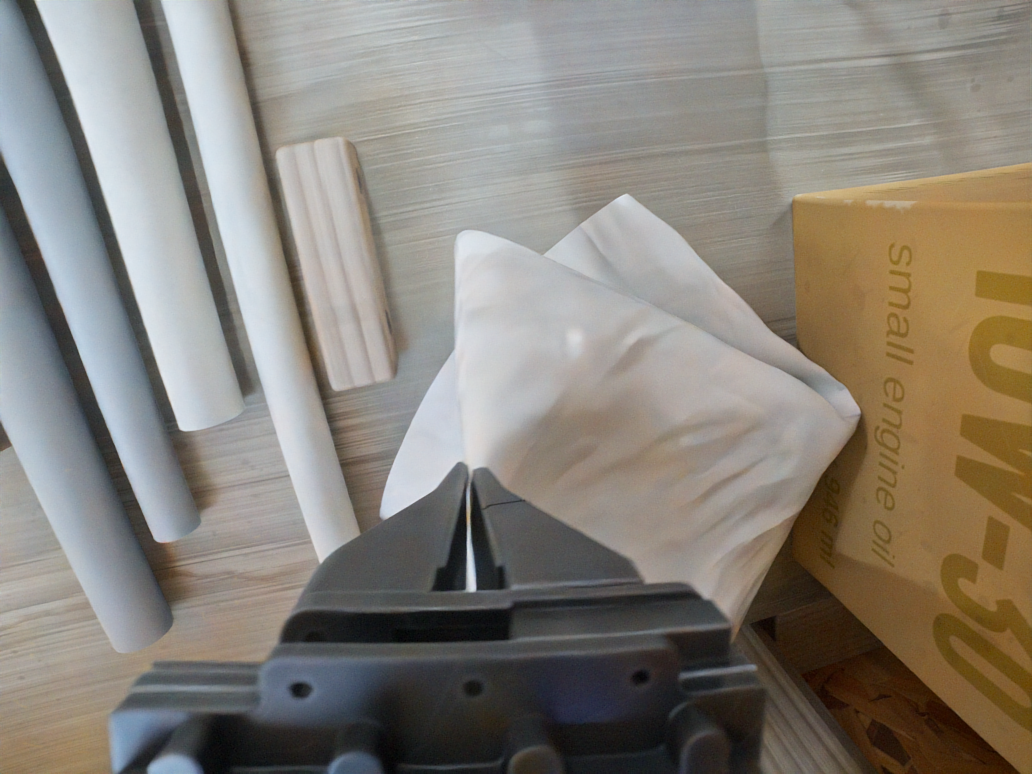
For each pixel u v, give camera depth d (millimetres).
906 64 240
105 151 177
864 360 223
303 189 189
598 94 224
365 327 206
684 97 230
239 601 262
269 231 204
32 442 200
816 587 321
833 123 243
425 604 75
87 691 263
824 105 240
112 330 202
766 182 246
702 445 211
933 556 201
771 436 213
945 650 202
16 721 262
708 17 221
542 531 104
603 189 236
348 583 81
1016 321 153
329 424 245
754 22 225
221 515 249
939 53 241
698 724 63
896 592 225
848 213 214
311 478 229
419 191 224
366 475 254
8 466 226
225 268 220
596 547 96
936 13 236
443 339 243
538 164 229
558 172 231
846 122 244
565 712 65
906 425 205
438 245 231
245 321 211
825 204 226
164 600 246
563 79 220
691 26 222
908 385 200
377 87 210
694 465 213
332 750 63
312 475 229
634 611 76
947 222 169
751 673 70
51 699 261
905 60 240
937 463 192
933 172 258
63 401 206
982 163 261
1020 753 179
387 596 77
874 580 239
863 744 298
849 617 336
